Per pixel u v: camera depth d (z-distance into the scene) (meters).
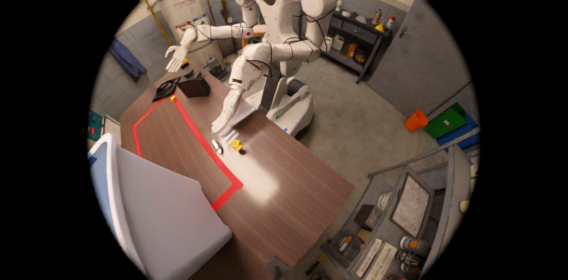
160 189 0.193
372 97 1.706
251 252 0.315
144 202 0.133
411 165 1.225
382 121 1.512
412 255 0.368
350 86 1.782
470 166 0.302
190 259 0.132
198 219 0.245
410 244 0.411
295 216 0.373
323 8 0.300
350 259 0.592
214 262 0.286
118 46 0.655
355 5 1.274
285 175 0.434
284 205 0.390
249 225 0.356
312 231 0.350
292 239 0.339
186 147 0.470
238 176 0.429
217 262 0.288
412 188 0.636
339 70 1.956
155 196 0.167
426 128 1.434
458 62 0.612
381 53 1.574
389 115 1.566
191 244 0.163
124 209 0.091
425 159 1.252
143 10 0.670
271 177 0.430
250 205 0.387
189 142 0.481
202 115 0.542
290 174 0.436
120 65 0.791
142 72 1.075
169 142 0.478
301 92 1.083
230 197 0.395
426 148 1.328
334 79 1.835
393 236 0.516
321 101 1.619
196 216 0.247
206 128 0.511
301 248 0.324
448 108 0.991
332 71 1.929
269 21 0.490
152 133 0.497
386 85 1.553
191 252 0.147
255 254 0.312
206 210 0.313
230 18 1.494
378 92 1.739
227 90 0.610
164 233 0.129
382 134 1.422
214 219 0.313
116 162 0.114
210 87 0.625
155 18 0.823
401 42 1.003
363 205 0.948
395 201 0.616
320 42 0.488
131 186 0.125
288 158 0.461
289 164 0.451
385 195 0.912
